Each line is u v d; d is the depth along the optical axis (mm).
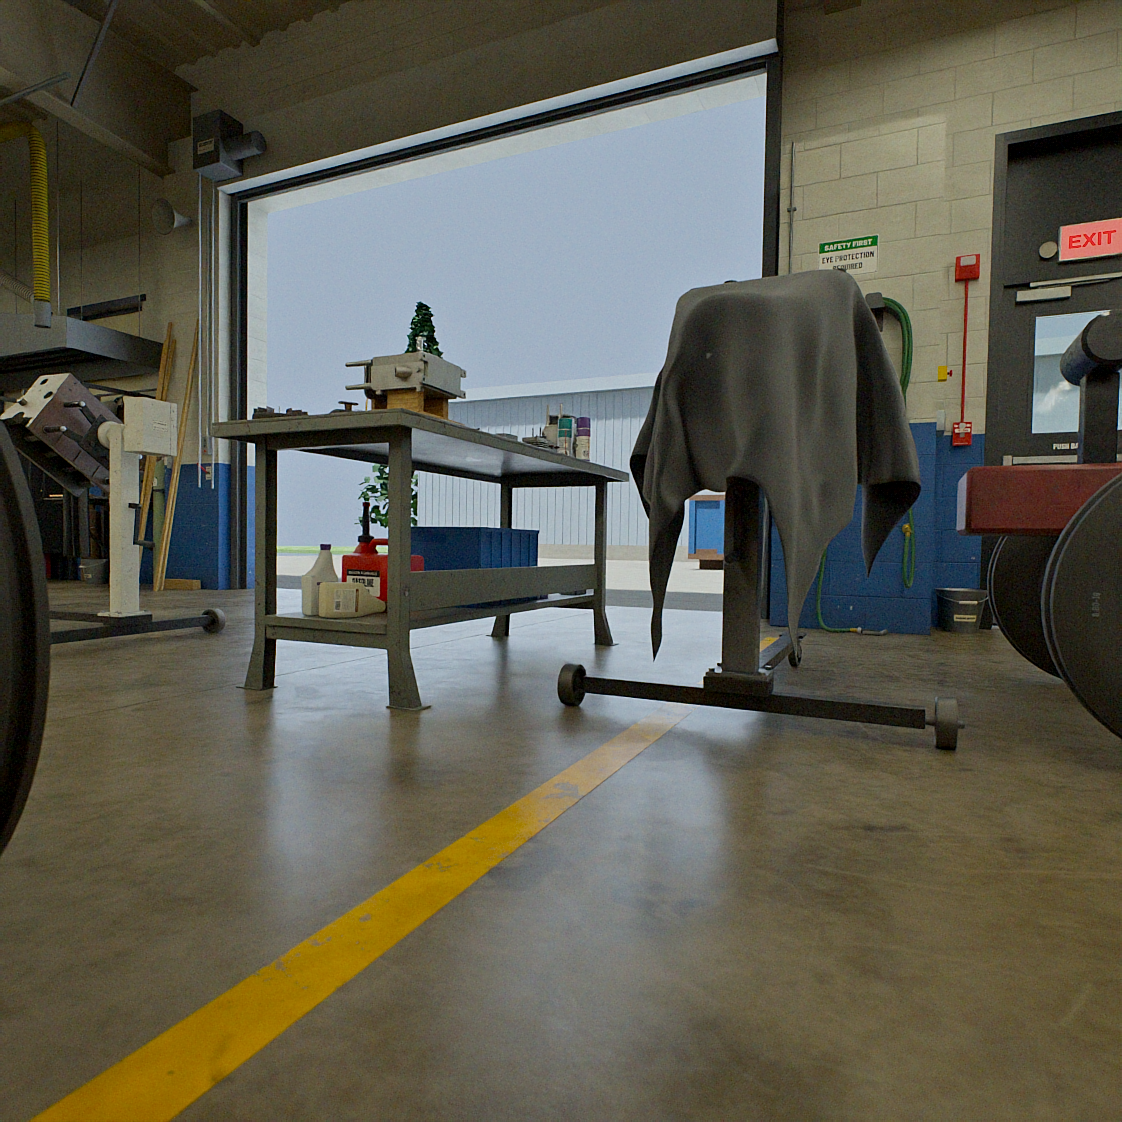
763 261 4896
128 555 3249
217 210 6837
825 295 1901
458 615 2477
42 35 6049
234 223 6924
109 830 1199
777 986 801
